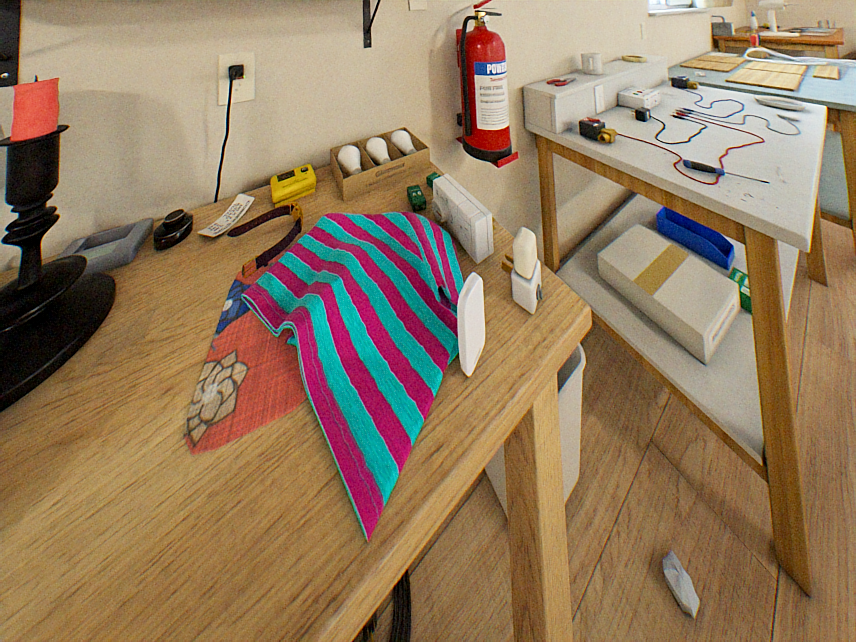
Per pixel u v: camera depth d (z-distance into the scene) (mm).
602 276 894
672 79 1344
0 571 163
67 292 295
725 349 701
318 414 219
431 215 435
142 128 470
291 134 593
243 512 179
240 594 154
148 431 216
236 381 243
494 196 906
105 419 224
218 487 189
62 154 421
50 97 290
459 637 464
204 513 180
